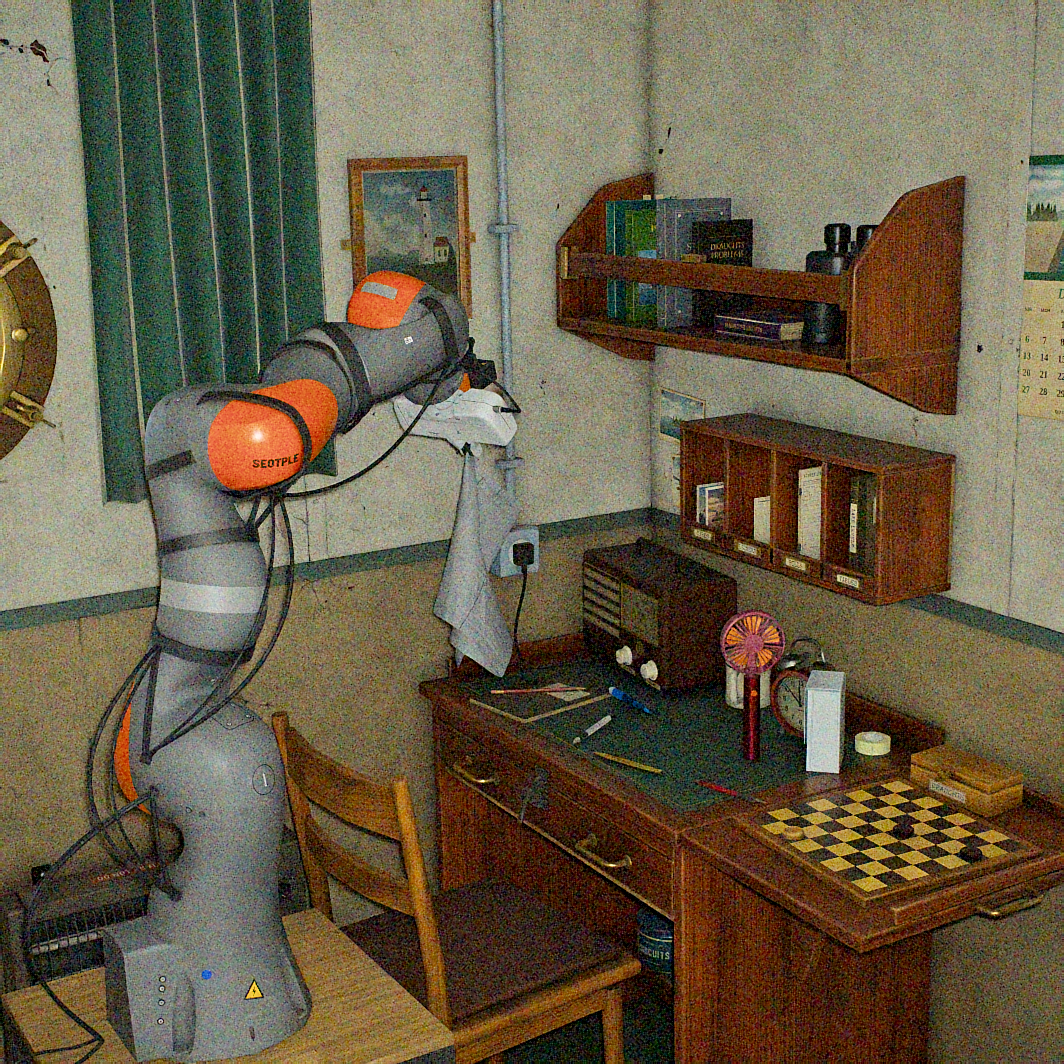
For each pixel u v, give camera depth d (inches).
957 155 93.80
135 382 96.89
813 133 103.96
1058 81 86.95
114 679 106.14
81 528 103.12
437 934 92.70
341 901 118.15
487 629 101.29
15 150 96.74
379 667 116.07
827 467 98.46
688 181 115.83
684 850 92.68
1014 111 89.63
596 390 121.02
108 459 97.12
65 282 99.70
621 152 118.21
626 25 116.41
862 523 98.25
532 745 104.96
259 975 83.49
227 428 78.93
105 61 91.48
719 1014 96.53
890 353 92.98
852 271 90.60
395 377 88.84
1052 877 85.59
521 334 116.83
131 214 95.05
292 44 97.48
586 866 127.29
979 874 85.14
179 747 80.27
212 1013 82.41
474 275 113.99
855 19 99.31
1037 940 97.10
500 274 114.51
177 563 80.66
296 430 79.88
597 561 119.15
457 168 111.16
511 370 116.02
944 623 100.05
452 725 115.75
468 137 111.73
